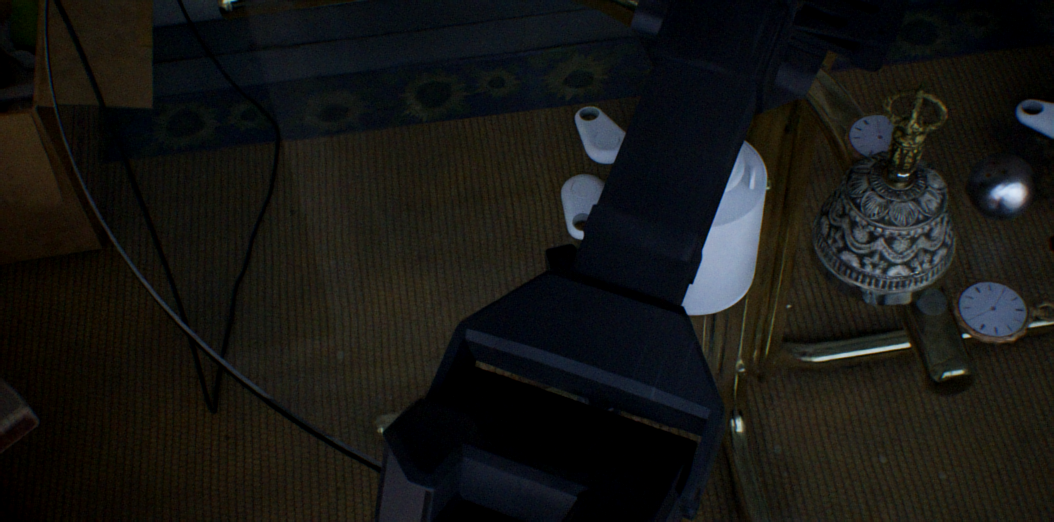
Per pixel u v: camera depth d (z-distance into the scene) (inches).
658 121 21.51
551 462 18.71
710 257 33.06
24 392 69.46
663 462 19.12
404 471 17.91
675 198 20.96
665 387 19.64
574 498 18.01
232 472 66.20
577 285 20.41
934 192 33.57
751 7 21.90
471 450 18.44
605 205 21.09
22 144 66.82
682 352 19.81
